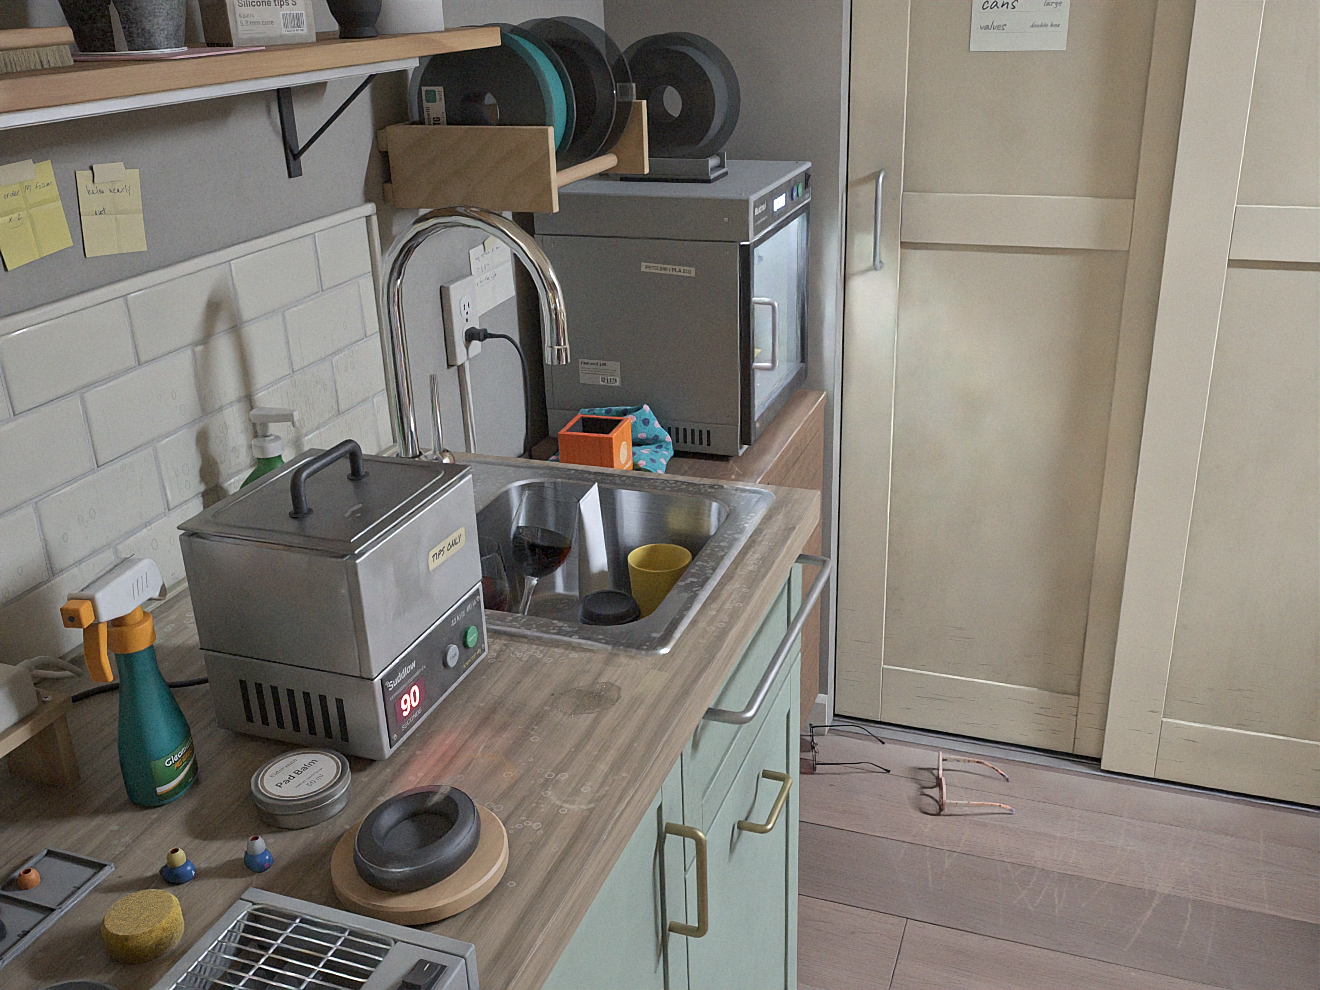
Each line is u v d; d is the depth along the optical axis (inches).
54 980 30.31
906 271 86.01
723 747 49.44
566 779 37.23
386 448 63.71
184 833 35.43
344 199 58.51
